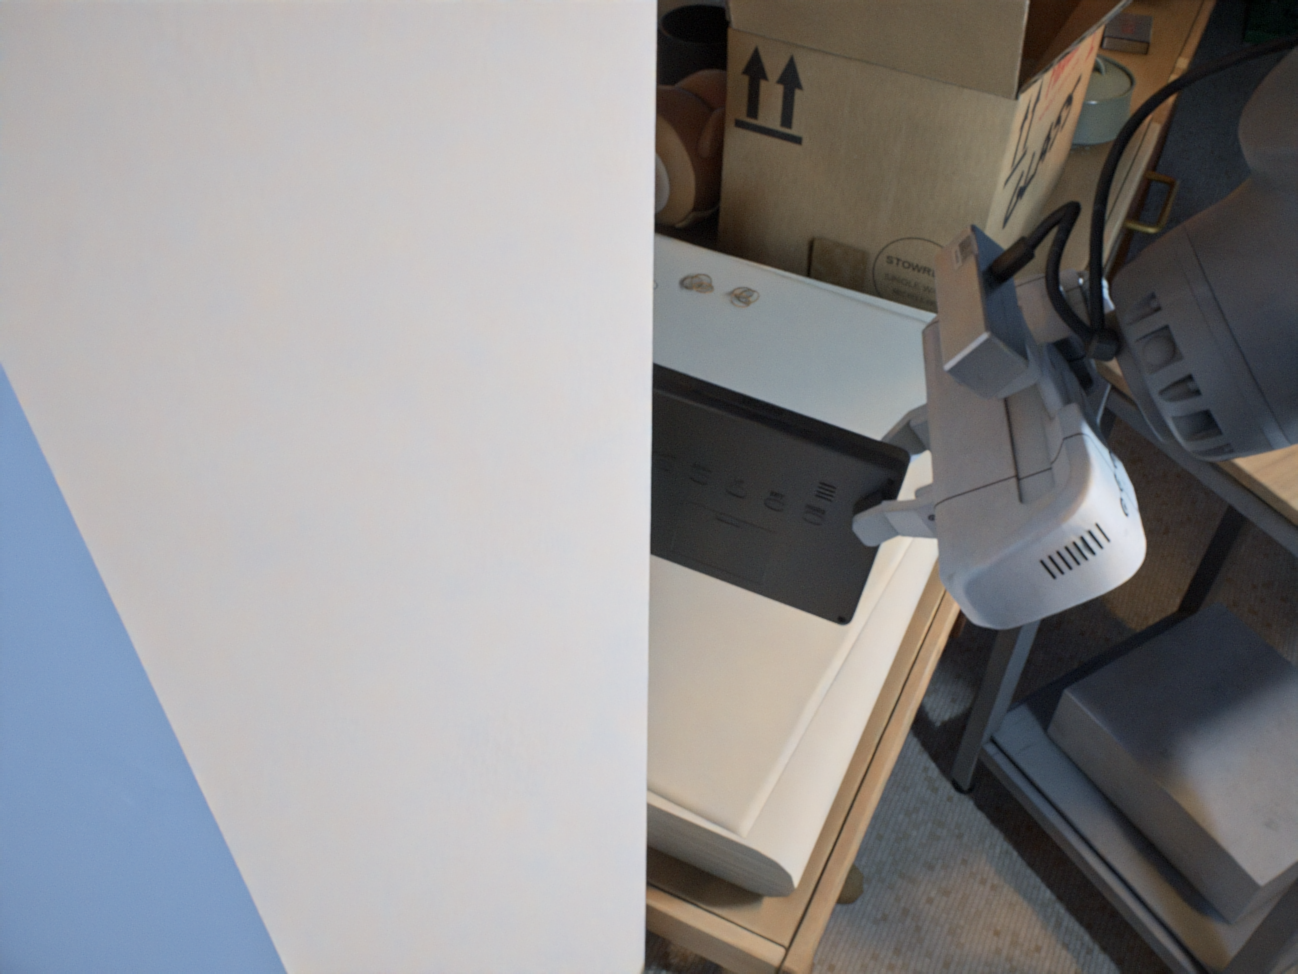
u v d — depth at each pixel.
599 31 0.295
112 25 0.168
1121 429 2.280
